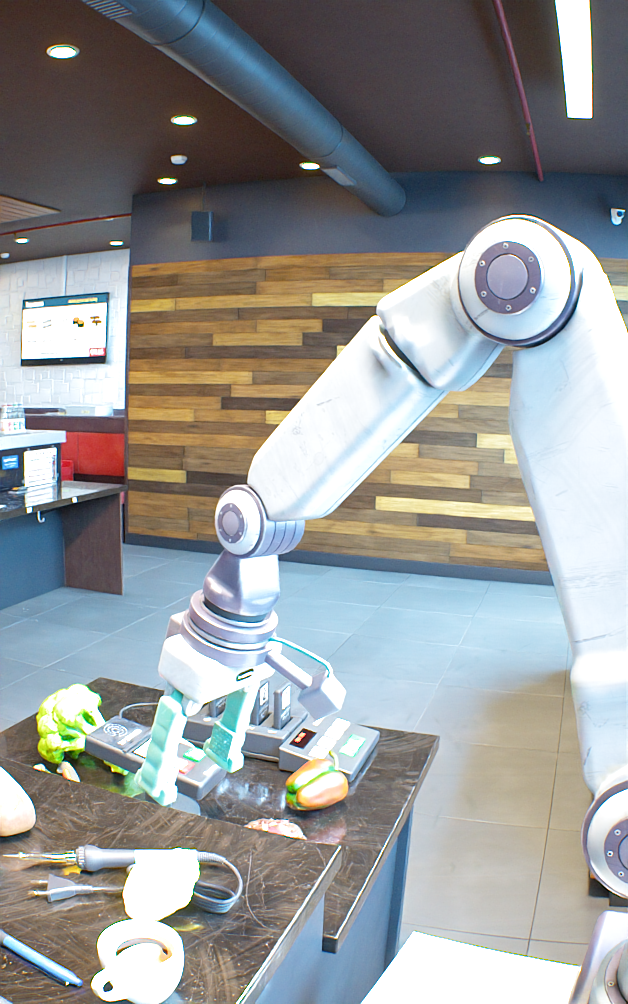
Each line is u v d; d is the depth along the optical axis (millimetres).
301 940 716
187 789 978
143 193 6187
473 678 3692
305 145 3831
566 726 3091
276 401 6029
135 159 5136
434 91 3741
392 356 430
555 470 375
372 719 3216
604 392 354
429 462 5694
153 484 6488
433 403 448
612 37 2760
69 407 8897
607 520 359
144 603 4867
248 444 6154
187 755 1030
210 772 1005
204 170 5512
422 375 422
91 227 7542
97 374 9261
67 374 9393
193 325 6188
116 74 3492
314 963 770
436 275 409
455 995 638
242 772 1211
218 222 6003
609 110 3687
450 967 684
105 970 488
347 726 1325
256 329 6015
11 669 3580
